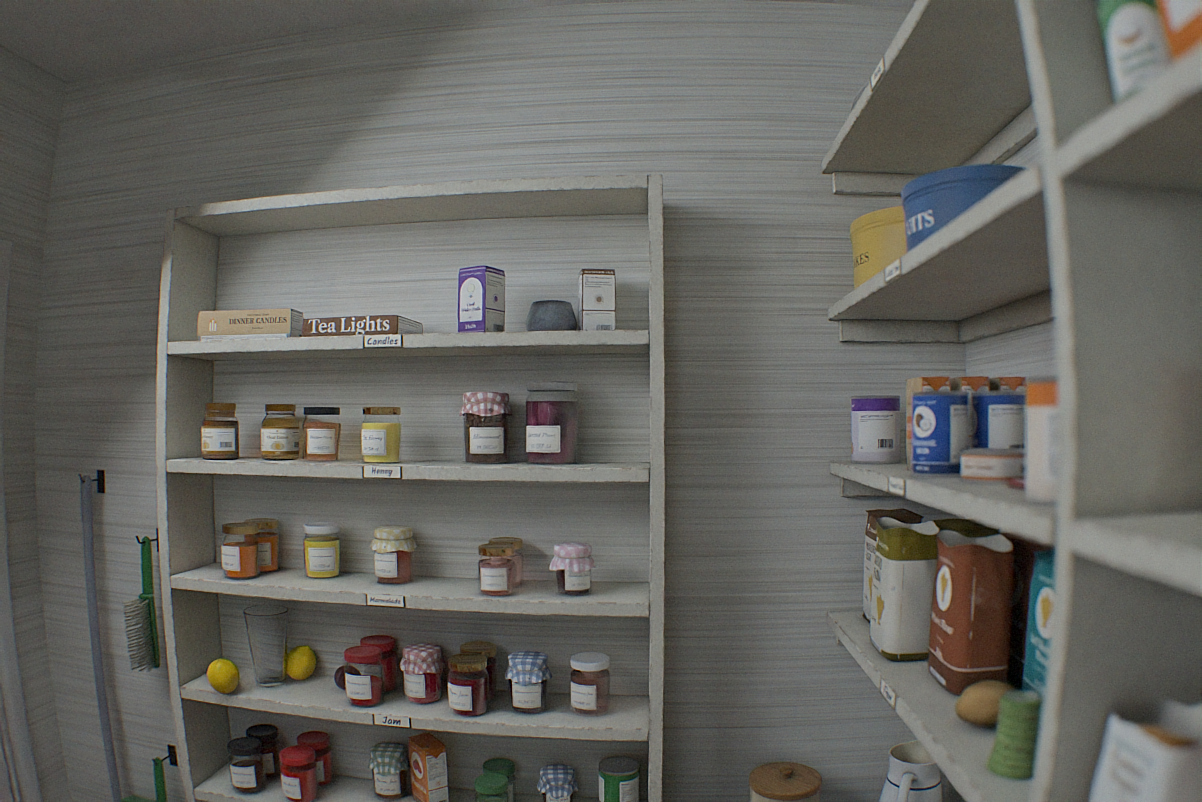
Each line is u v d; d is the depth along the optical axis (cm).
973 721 74.1
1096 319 49.6
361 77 142.4
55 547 145.2
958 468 89.2
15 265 138.6
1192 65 32.0
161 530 125.7
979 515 66.1
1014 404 88.8
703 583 134.6
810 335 134.5
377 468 122.7
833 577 132.9
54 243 147.4
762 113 136.3
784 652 133.1
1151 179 47.4
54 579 145.1
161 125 145.9
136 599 134.6
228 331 128.4
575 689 124.6
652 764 118.0
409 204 127.9
